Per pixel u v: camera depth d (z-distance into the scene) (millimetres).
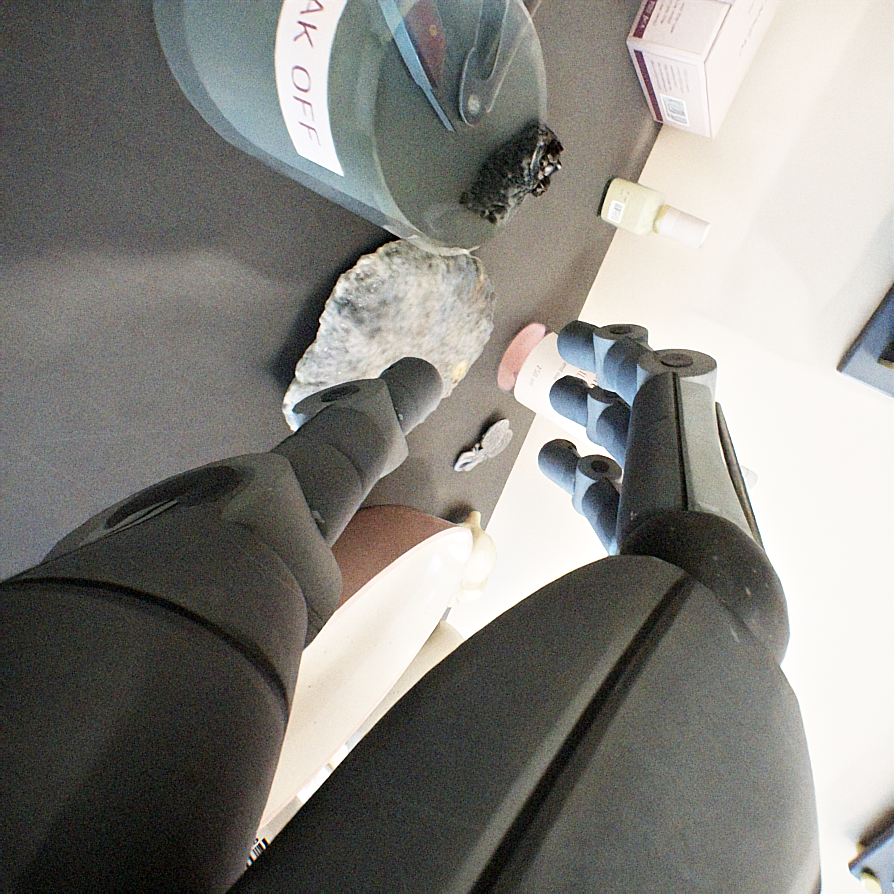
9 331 75
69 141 70
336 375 121
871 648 291
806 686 313
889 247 257
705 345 310
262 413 129
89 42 67
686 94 223
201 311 100
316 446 64
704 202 297
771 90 271
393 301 124
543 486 387
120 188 78
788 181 274
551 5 149
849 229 264
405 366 101
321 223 115
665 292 316
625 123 245
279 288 114
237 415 122
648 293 322
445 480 273
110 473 101
